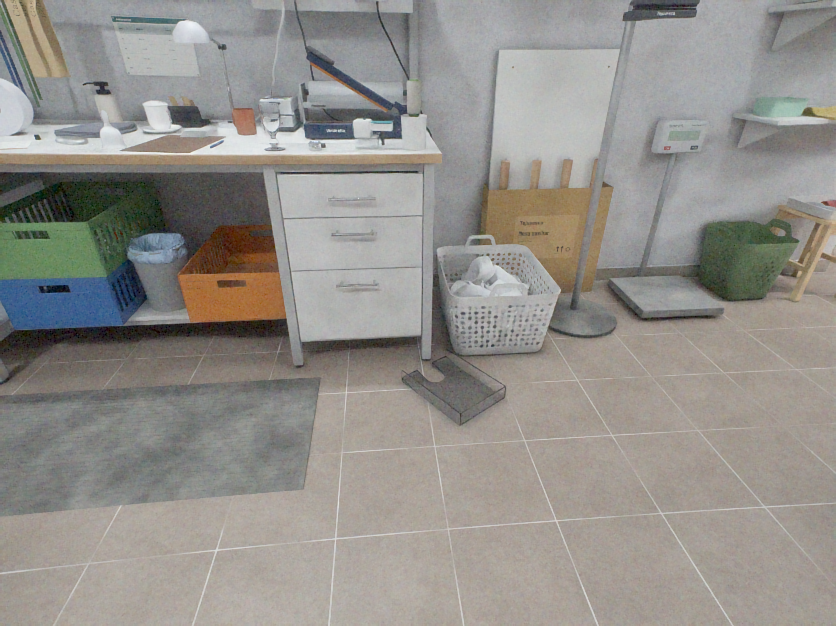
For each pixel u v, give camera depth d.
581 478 1.538
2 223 1.720
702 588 1.240
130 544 1.331
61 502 1.446
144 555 1.303
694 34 2.243
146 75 2.104
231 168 1.624
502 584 1.236
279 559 1.291
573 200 2.428
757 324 2.407
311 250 1.791
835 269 3.004
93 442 1.657
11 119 1.745
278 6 1.864
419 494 1.476
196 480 1.513
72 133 1.785
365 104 2.009
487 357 2.128
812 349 2.215
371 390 1.917
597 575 1.262
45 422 1.744
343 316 1.945
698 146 2.393
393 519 1.398
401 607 1.184
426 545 1.328
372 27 2.097
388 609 1.180
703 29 2.237
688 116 2.424
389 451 1.630
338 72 1.751
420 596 1.208
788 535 1.378
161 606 1.188
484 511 1.425
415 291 1.921
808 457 1.637
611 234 2.706
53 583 1.242
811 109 2.284
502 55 2.175
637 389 1.941
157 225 2.282
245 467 1.560
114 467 1.560
